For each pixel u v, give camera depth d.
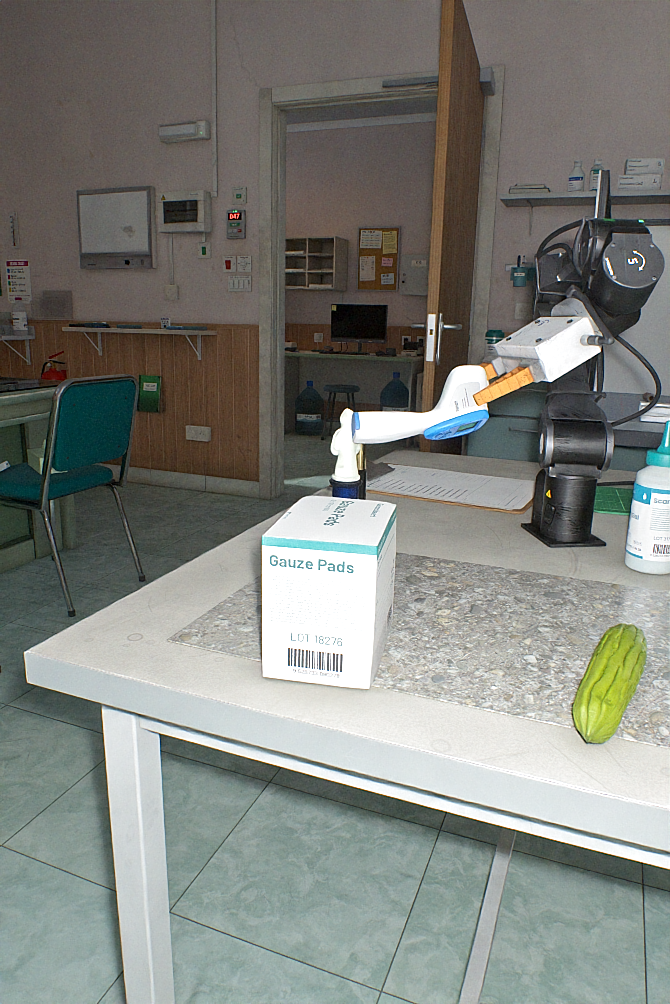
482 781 0.434
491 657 0.571
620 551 0.856
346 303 6.367
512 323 3.358
